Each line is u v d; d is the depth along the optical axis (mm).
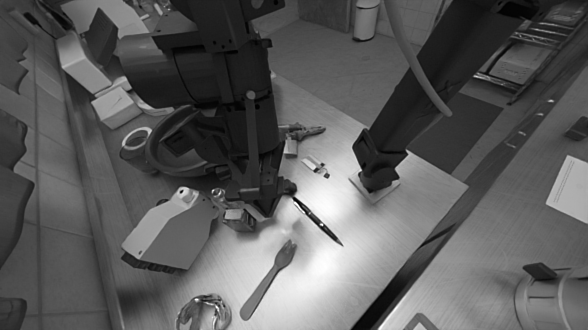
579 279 247
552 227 364
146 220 353
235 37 142
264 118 205
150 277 418
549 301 266
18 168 359
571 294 245
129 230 466
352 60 2291
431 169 459
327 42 2587
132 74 159
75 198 426
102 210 435
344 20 2538
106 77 766
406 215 412
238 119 199
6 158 239
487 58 206
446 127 1599
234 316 360
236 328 350
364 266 373
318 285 368
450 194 423
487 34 185
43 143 460
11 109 448
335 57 2374
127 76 160
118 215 470
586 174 405
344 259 385
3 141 239
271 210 256
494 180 431
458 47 196
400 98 268
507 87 1740
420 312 327
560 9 1303
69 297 285
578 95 511
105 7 1136
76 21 1059
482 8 175
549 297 268
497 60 1700
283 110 642
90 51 865
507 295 323
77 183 463
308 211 432
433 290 340
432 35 221
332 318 339
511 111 1598
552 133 465
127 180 575
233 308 367
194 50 161
